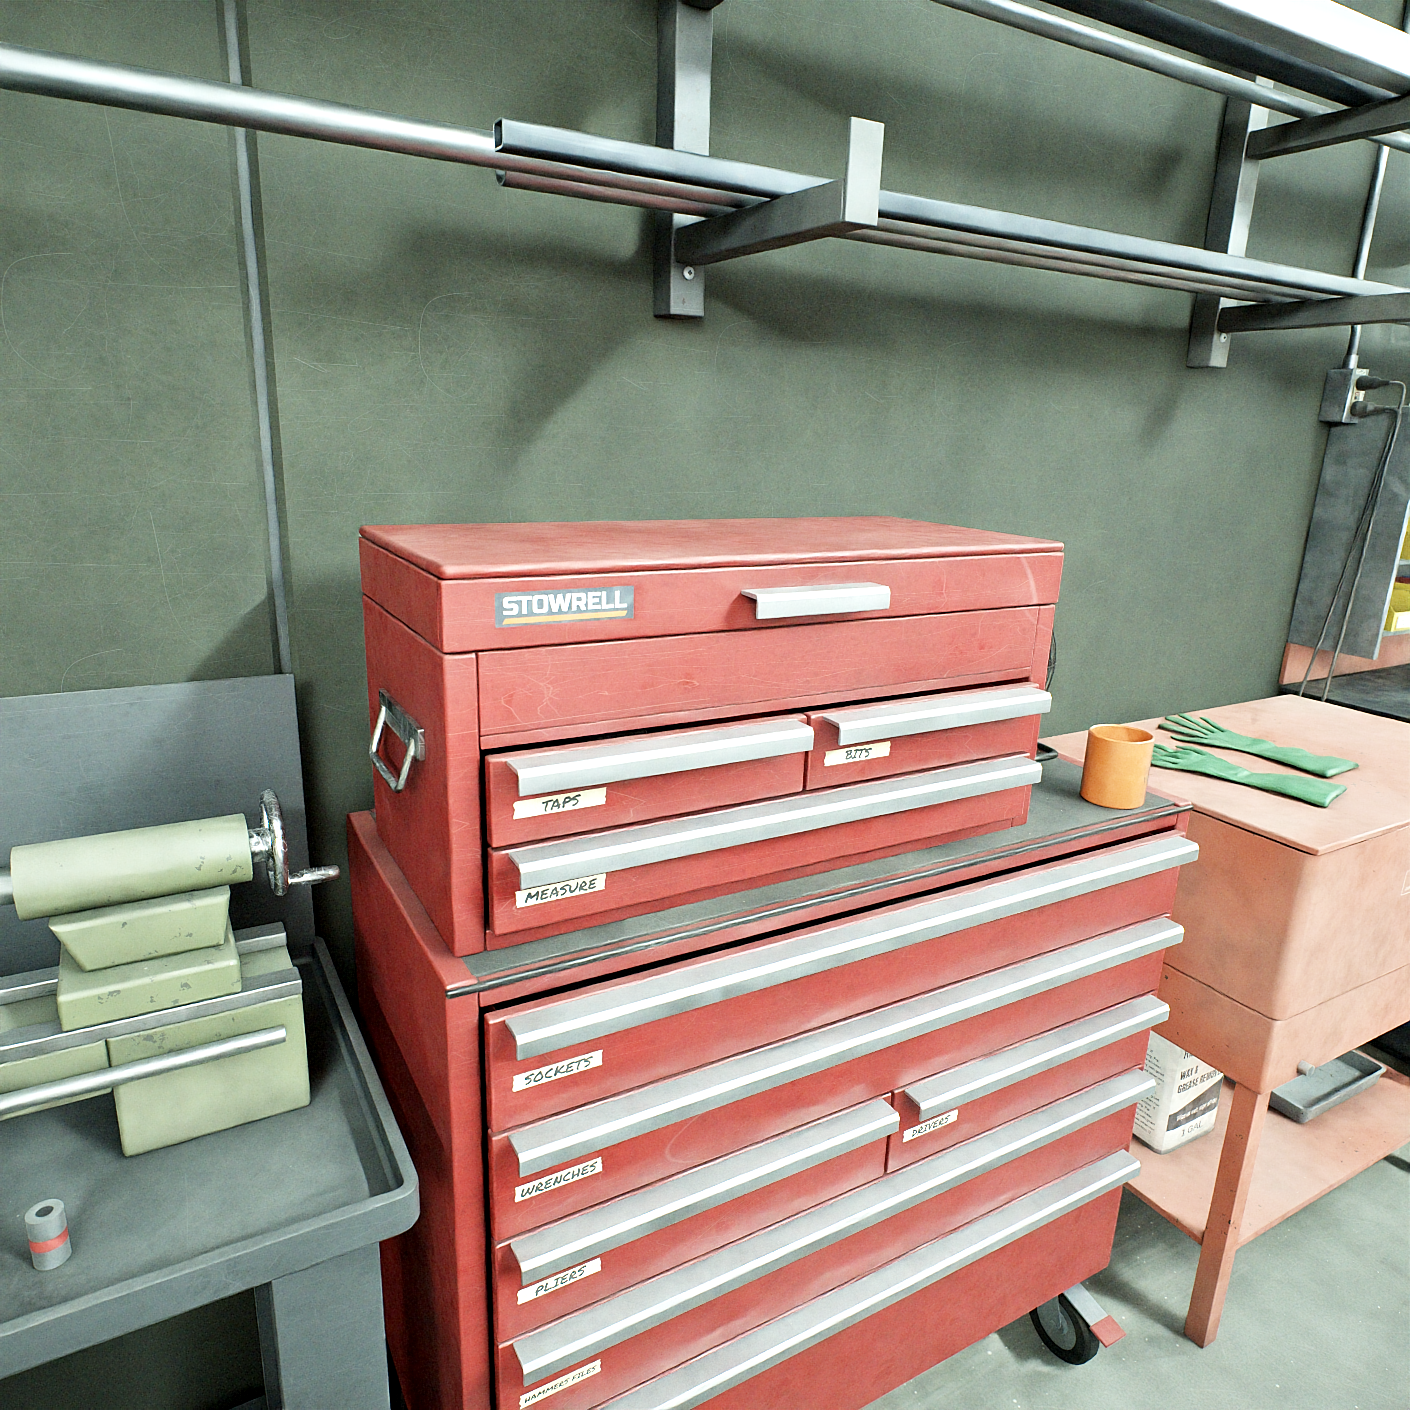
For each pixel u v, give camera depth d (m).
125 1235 0.815
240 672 1.151
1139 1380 1.568
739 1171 1.050
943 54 1.411
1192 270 1.397
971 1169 1.246
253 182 1.041
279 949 1.009
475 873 0.895
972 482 1.643
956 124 1.451
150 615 1.090
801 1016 1.069
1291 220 1.879
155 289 1.018
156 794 1.084
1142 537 1.895
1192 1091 1.790
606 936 0.958
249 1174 0.884
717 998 0.959
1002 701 1.118
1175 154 1.685
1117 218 1.656
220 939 0.912
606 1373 1.058
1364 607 2.090
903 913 1.102
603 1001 0.915
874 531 1.208
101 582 1.059
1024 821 1.265
